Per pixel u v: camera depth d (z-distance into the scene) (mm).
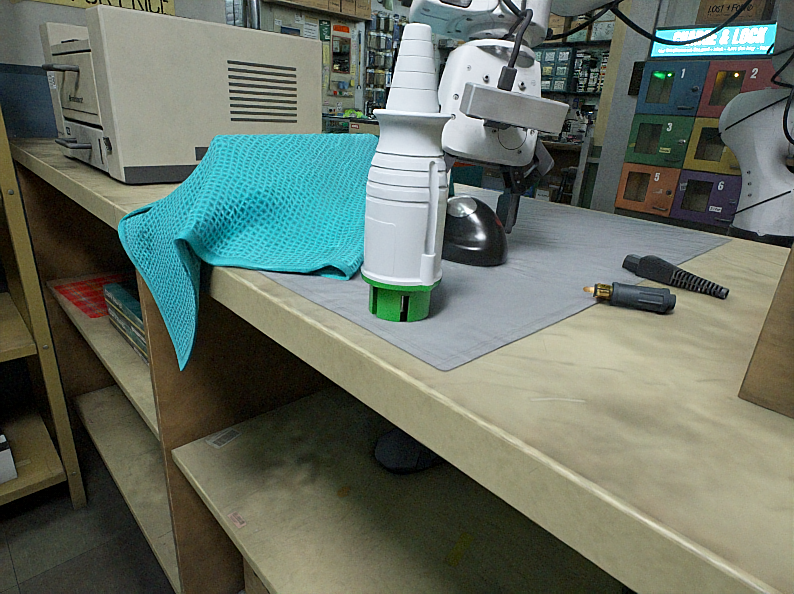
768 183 887
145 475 1292
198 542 896
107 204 653
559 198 6534
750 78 2146
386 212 311
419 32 288
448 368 285
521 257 516
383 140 308
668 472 214
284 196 484
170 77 752
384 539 660
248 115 853
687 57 2303
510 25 448
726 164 2275
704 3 2255
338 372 323
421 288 328
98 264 1530
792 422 257
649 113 2465
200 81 783
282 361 901
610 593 605
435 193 314
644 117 2485
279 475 760
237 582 995
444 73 478
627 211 2662
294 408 927
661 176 2485
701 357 322
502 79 415
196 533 887
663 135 2440
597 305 400
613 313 386
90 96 781
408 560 632
